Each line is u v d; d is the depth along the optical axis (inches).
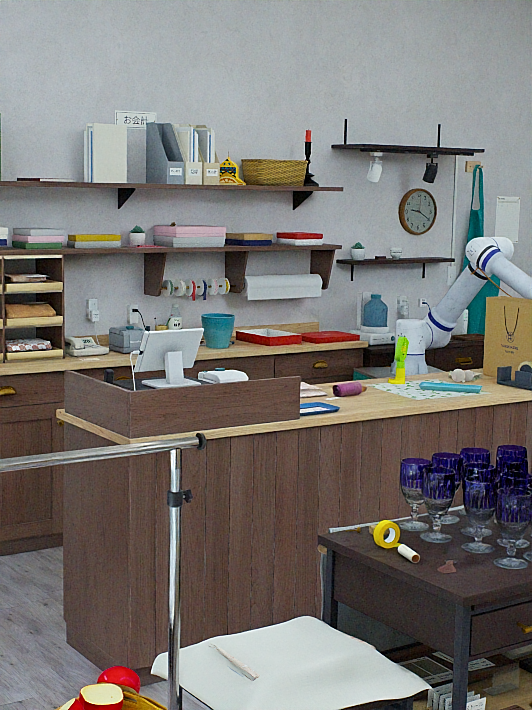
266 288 255.29
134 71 238.25
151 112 241.37
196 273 252.45
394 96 276.10
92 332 240.59
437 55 281.73
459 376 205.33
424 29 278.50
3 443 214.51
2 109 224.03
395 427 181.94
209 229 241.90
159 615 162.38
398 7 273.37
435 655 128.63
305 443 172.60
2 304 215.81
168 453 159.81
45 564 214.27
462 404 188.38
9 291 215.50
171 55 242.41
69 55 230.10
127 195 236.17
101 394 162.00
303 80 261.31
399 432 182.53
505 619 108.36
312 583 176.77
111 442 161.09
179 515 99.83
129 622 160.06
